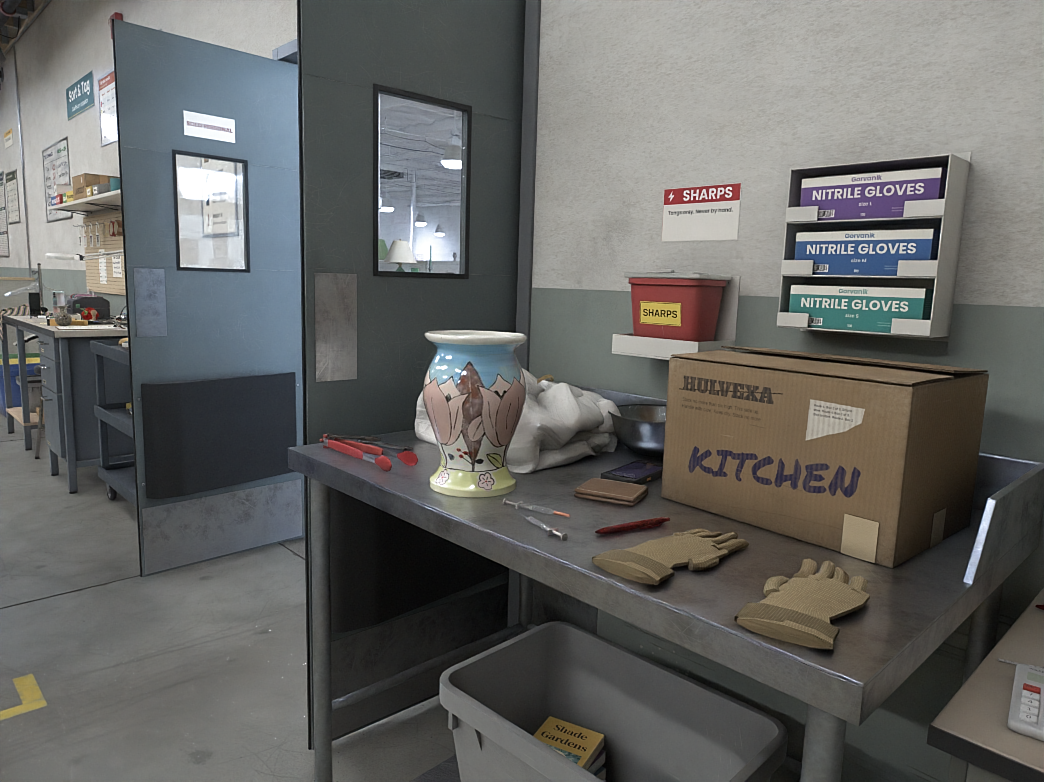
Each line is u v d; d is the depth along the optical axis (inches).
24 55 260.71
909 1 50.80
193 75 108.60
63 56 220.88
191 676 86.72
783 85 57.88
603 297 73.18
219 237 144.02
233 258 139.84
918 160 48.33
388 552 73.06
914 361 52.43
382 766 71.80
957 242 49.23
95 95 199.23
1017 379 47.91
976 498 49.72
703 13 62.51
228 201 138.85
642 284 63.08
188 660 90.26
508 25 77.17
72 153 222.46
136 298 106.78
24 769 69.81
